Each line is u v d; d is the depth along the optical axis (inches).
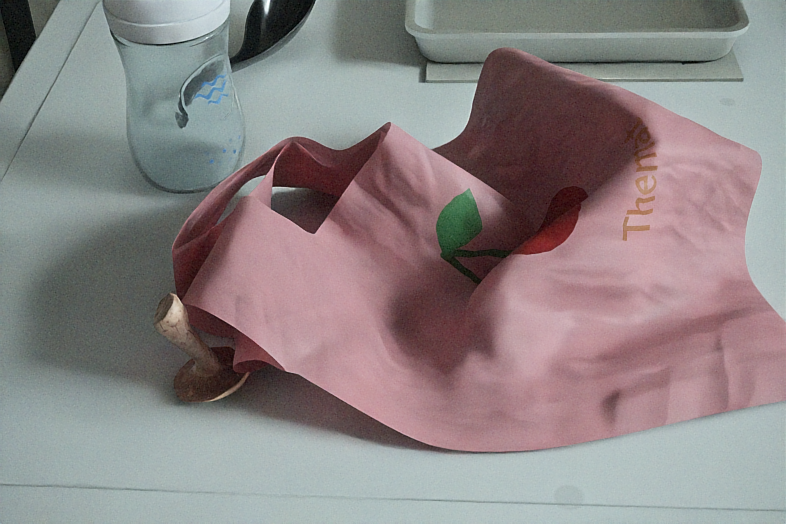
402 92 32.83
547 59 33.33
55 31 36.13
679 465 22.53
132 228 28.53
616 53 33.07
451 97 32.57
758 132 30.91
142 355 25.20
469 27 35.00
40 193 29.71
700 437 23.04
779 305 25.85
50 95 33.23
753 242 27.51
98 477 22.68
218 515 21.99
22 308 26.44
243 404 24.04
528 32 32.49
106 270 27.36
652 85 32.77
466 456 22.85
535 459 22.74
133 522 21.91
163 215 28.88
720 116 31.52
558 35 32.46
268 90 33.10
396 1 36.85
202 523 21.85
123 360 25.10
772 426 23.20
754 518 21.59
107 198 29.47
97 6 37.17
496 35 32.52
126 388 24.47
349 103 32.47
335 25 35.80
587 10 35.61
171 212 28.97
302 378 24.56
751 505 21.76
